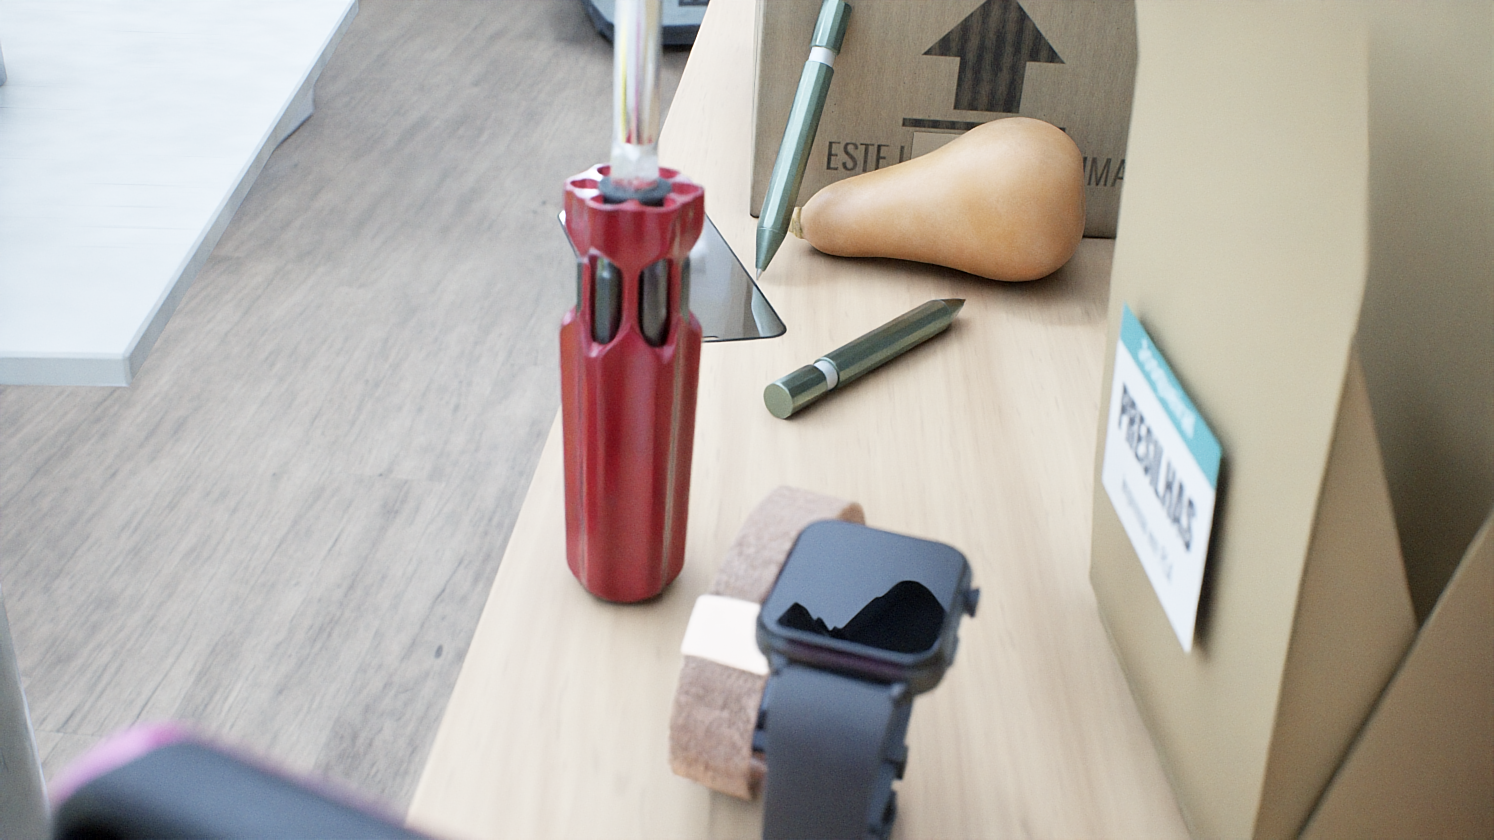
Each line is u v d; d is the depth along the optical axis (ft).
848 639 0.878
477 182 10.507
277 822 0.364
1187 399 0.990
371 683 5.613
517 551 1.372
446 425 7.396
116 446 7.035
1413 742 0.926
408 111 11.861
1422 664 0.896
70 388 7.510
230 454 7.031
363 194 10.168
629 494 1.243
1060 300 1.965
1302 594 0.877
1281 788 0.952
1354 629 0.892
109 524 6.454
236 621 5.901
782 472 1.527
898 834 1.079
